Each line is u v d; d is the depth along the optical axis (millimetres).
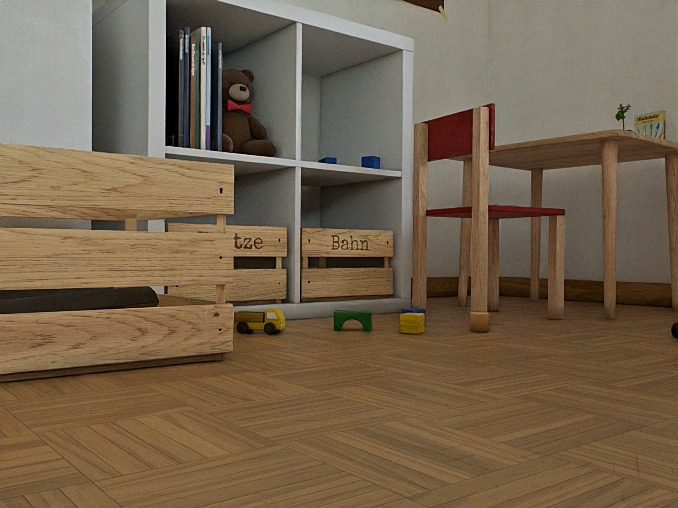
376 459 544
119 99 1560
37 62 1293
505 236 2643
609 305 1726
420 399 767
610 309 1724
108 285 912
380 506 443
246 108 1690
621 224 2263
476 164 1581
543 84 2507
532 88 2545
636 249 2221
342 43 1824
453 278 2582
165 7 1445
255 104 1812
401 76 1879
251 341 1247
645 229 2197
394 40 1852
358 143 2027
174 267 970
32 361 854
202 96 1536
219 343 1016
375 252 1841
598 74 2331
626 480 499
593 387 844
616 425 658
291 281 1673
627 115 2247
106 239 910
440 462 537
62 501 448
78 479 491
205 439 598
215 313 1011
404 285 1886
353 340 1273
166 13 1605
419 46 2474
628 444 593
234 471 511
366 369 960
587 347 1204
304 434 616
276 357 1062
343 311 1439
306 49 1881
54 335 870
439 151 1747
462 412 706
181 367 964
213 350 1010
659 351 1163
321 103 2176
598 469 524
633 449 578
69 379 869
